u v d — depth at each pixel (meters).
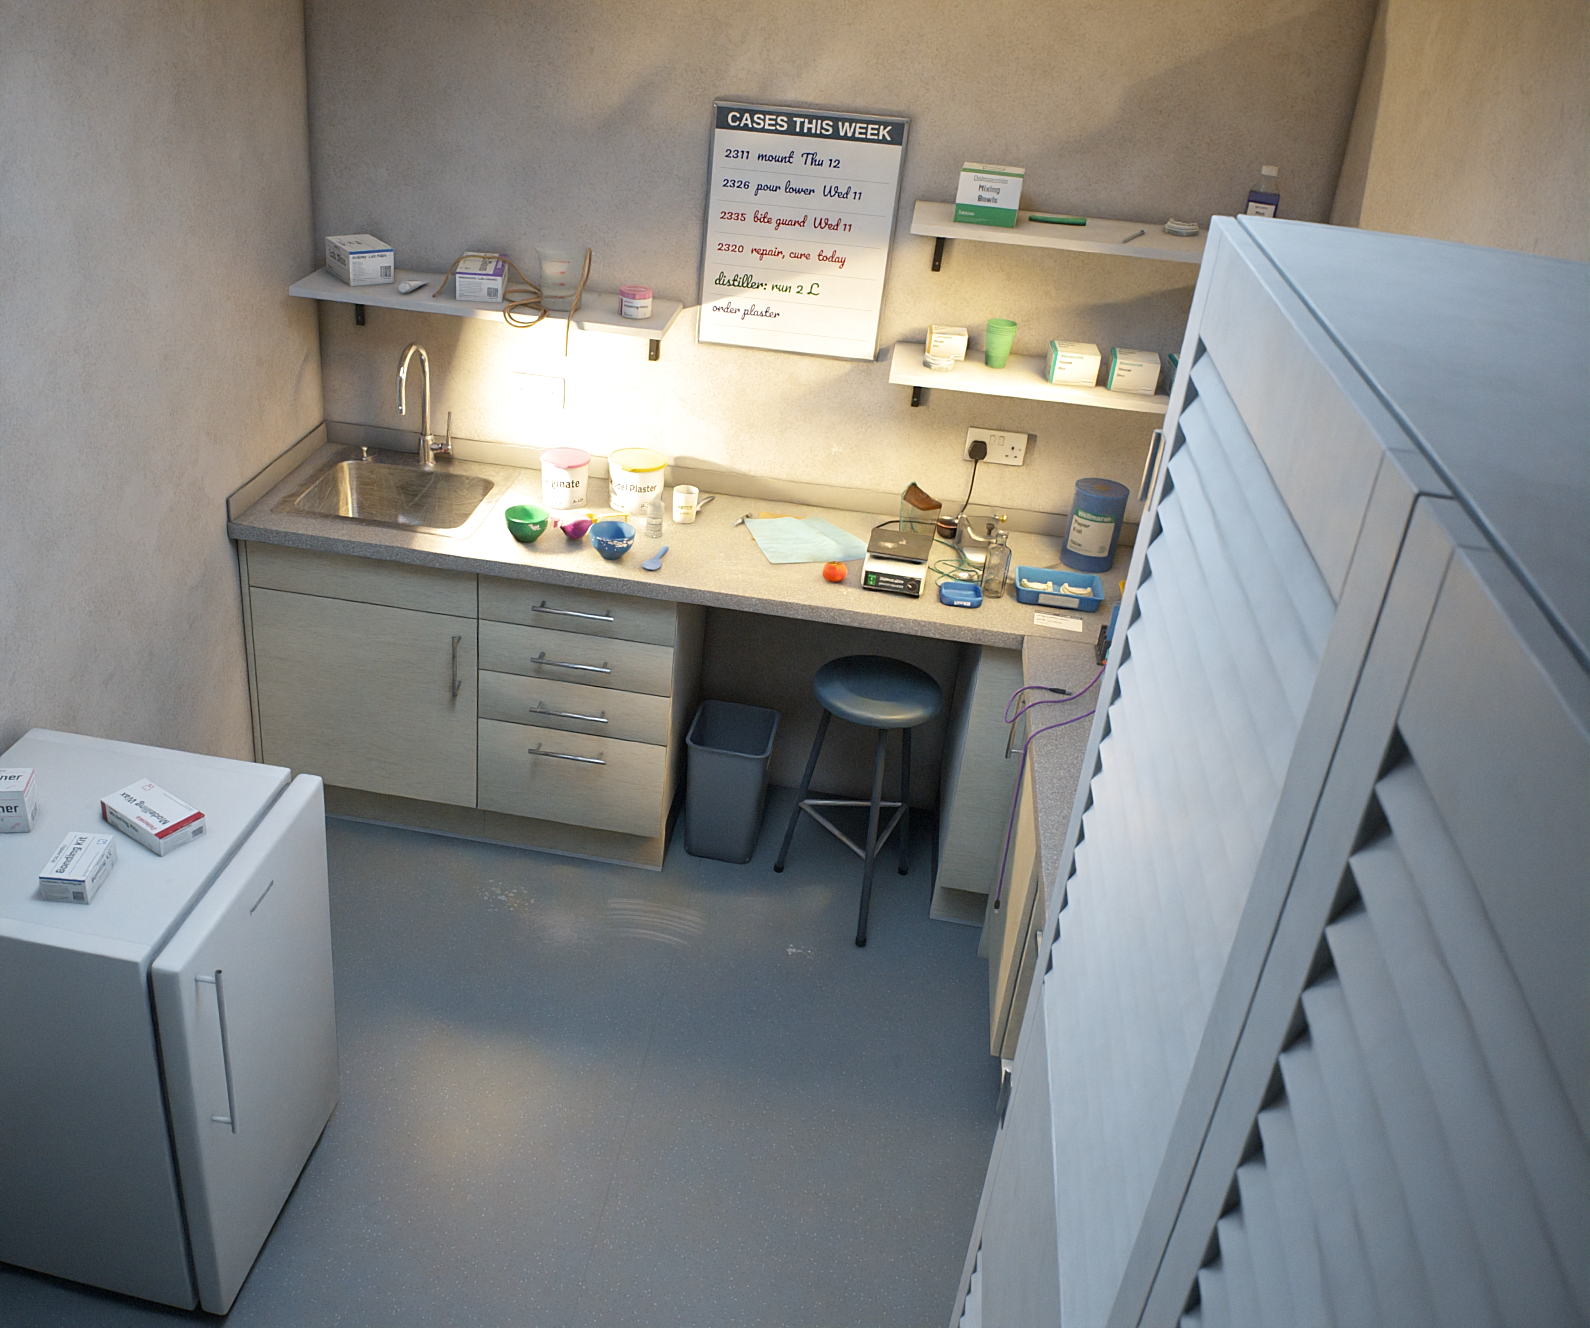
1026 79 3.239
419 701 3.642
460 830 3.888
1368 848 0.681
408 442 3.929
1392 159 2.825
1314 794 0.756
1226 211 3.284
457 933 3.553
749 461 3.777
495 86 3.467
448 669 3.581
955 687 3.960
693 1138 3.028
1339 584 0.765
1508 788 0.529
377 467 3.857
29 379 2.596
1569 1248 0.430
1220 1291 0.802
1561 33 2.047
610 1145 2.998
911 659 3.950
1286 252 1.112
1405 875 0.644
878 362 3.593
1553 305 1.034
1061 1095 1.398
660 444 3.802
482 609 3.483
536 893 3.708
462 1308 2.638
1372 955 0.665
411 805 3.880
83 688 2.933
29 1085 2.349
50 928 2.221
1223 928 0.904
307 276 3.595
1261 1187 0.763
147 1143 2.356
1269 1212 0.746
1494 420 0.767
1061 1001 1.461
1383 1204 0.595
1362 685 0.707
